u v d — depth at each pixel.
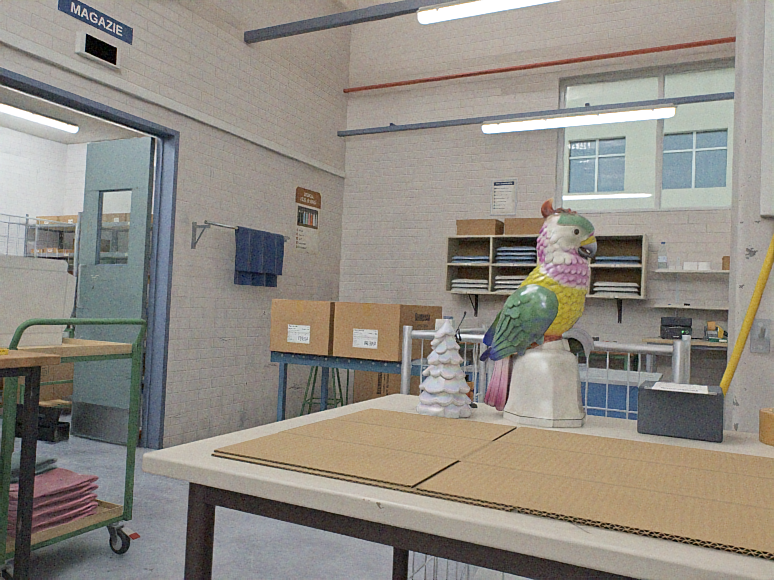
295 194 5.666
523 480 0.659
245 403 5.118
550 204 1.082
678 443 0.930
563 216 1.061
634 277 5.114
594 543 0.509
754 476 0.721
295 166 5.657
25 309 2.534
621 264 4.903
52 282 2.628
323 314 3.514
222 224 4.598
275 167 5.395
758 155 1.132
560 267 1.044
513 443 0.845
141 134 6.947
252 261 4.922
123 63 3.972
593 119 5.160
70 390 5.640
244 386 5.102
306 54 5.767
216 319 4.789
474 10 4.128
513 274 5.561
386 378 5.695
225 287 4.870
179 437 4.479
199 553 0.738
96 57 3.739
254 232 4.922
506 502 0.581
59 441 4.427
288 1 5.502
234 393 4.995
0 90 5.630
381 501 0.595
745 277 1.132
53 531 2.300
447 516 0.564
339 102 6.301
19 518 1.802
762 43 1.137
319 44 5.954
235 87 4.915
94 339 4.555
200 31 4.564
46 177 8.105
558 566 0.557
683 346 1.211
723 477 0.709
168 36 4.296
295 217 5.673
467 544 0.595
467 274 5.751
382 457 0.733
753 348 1.119
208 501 0.736
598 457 0.782
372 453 0.751
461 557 0.597
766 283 1.117
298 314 3.589
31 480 1.816
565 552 0.517
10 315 2.482
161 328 4.340
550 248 1.058
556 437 0.897
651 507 0.585
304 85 5.750
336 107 6.253
